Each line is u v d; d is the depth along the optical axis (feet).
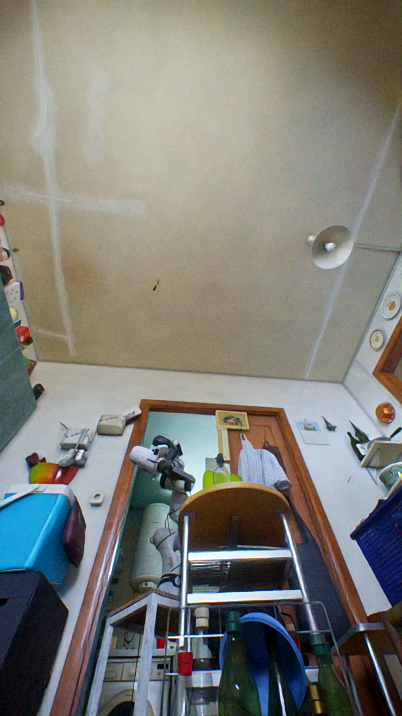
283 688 2.040
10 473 5.619
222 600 2.621
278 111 6.077
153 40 5.457
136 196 6.833
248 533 3.574
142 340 8.931
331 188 6.874
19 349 6.325
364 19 5.398
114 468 5.985
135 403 7.900
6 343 5.856
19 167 6.455
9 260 7.407
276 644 2.103
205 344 9.081
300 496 5.995
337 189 6.889
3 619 2.814
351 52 5.631
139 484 11.649
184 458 10.872
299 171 6.668
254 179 6.724
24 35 5.368
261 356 9.393
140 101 5.920
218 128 6.197
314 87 5.890
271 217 7.172
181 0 5.198
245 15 5.322
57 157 6.379
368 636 3.147
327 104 6.041
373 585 4.597
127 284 7.967
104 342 8.926
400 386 7.561
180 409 7.937
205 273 7.872
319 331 8.961
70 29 5.346
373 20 5.409
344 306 8.533
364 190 6.919
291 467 6.648
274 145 6.389
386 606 4.365
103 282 7.915
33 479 5.378
